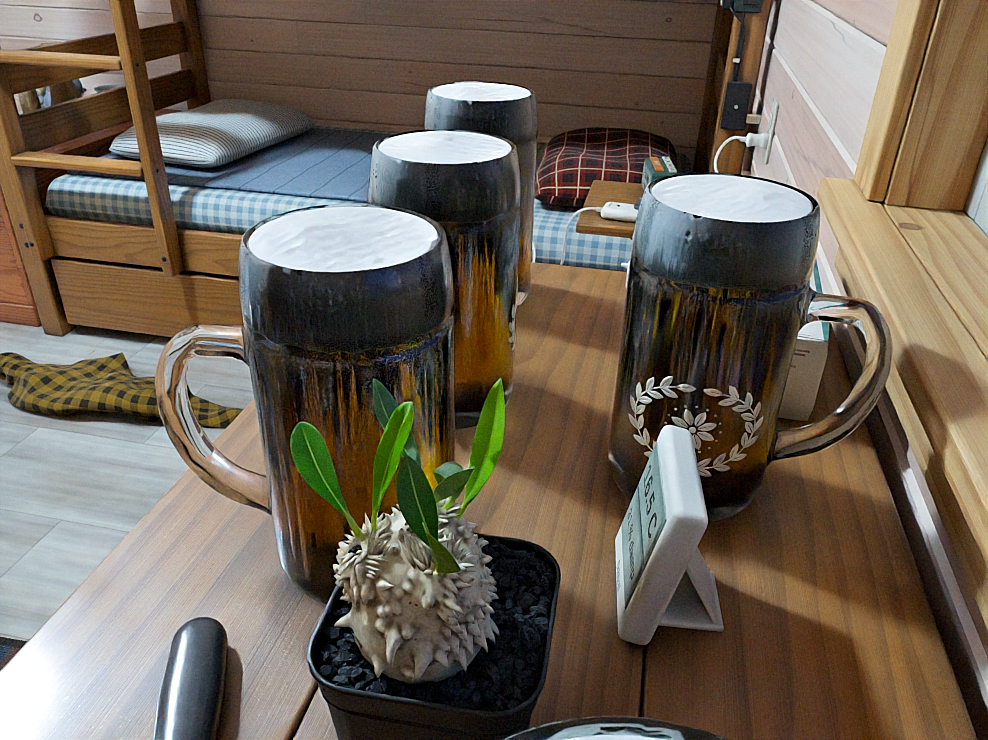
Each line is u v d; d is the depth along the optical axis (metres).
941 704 0.387
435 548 0.250
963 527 0.432
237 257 2.231
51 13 3.137
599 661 0.405
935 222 0.668
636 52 2.743
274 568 0.457
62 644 0.406
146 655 0.401
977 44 0.633
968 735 0.373
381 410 0.318
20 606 1.534
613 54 2.762
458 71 2.905
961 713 0.383
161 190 2.134
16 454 1.961
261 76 3.076
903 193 0.699
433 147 0.523
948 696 0.391
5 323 2.579
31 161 2.140
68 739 0.360
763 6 1.644
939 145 0.674
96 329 2.557
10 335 2.507
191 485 0.522
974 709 0.423
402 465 0.271
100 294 2.403
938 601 0.486
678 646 0.415
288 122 2.675
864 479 0.545
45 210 2.398
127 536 0.477
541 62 2.827
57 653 0.401
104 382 2.175
